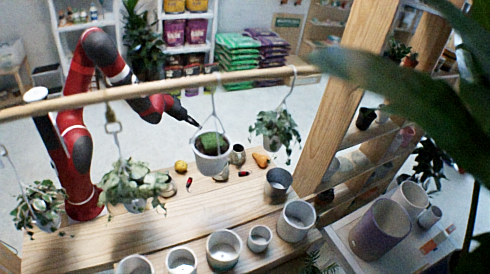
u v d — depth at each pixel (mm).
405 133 1682
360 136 1204
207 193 1199
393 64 389
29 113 478
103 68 788
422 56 1119
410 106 298
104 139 2369
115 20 2316
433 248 973
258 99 3302
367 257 958
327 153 1145
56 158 777
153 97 1106
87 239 905
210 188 1225
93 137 2365
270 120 978
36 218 617
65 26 2111
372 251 923
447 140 265
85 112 2650
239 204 1175
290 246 969
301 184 1385
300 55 4300
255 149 1485
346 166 1519
